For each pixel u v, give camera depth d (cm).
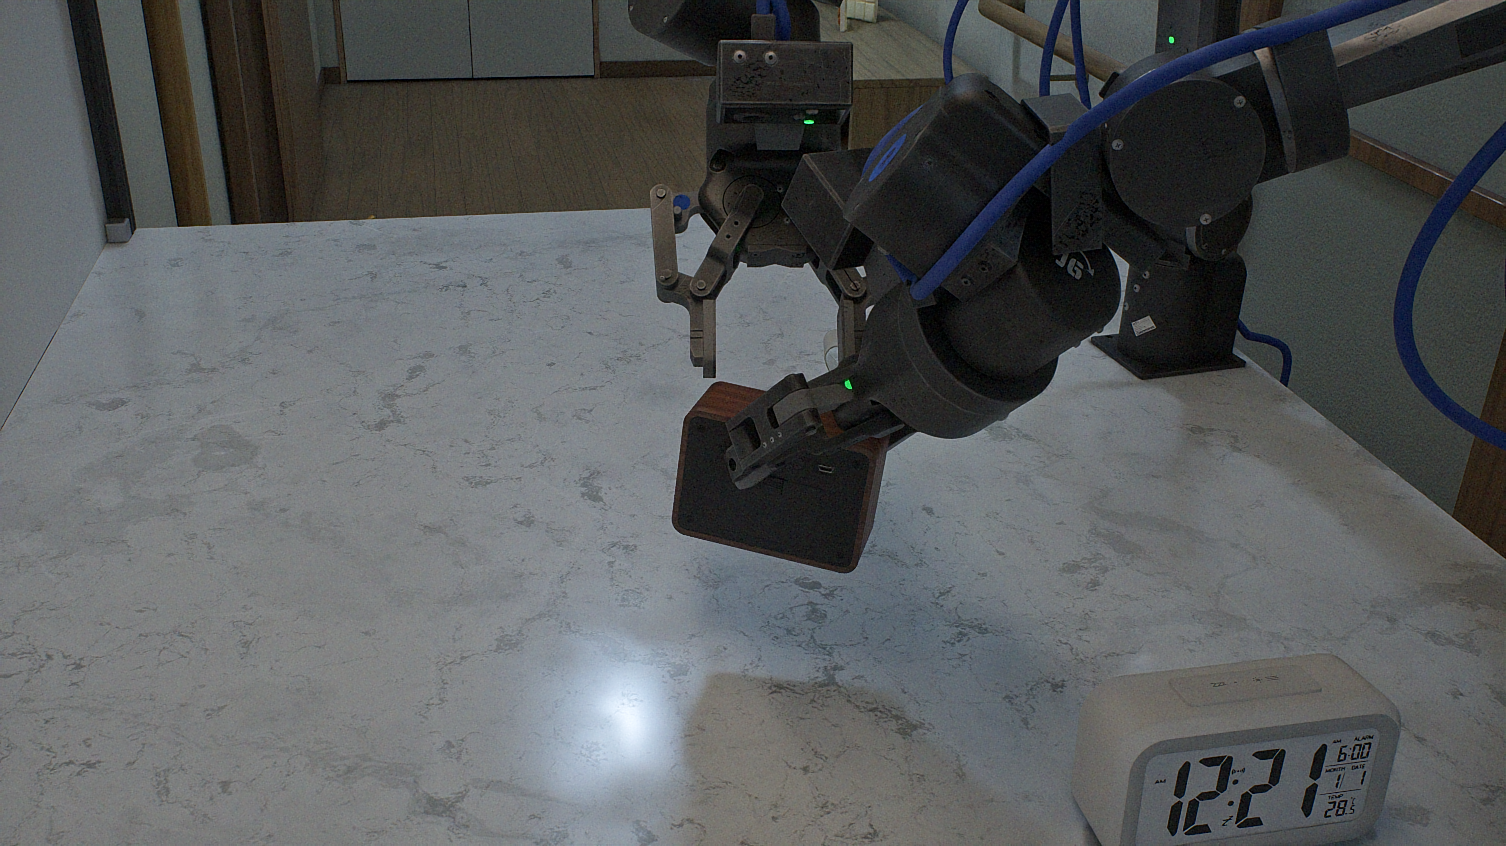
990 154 54.0
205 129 239.6
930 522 89.0
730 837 63.6
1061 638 78.1
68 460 93.2
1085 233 54.7
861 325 75.5
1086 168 53.6
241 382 104.5
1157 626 79.4
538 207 378.8
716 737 69.8
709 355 74.2
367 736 69.2
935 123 53.7
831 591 81.7
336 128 443.2
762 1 71.1
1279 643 78.3
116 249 128.8
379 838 63.0
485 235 134.9
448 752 68.3
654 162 419.4
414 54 495.5
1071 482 94.2
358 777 66.5
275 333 112.7
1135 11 202.2
